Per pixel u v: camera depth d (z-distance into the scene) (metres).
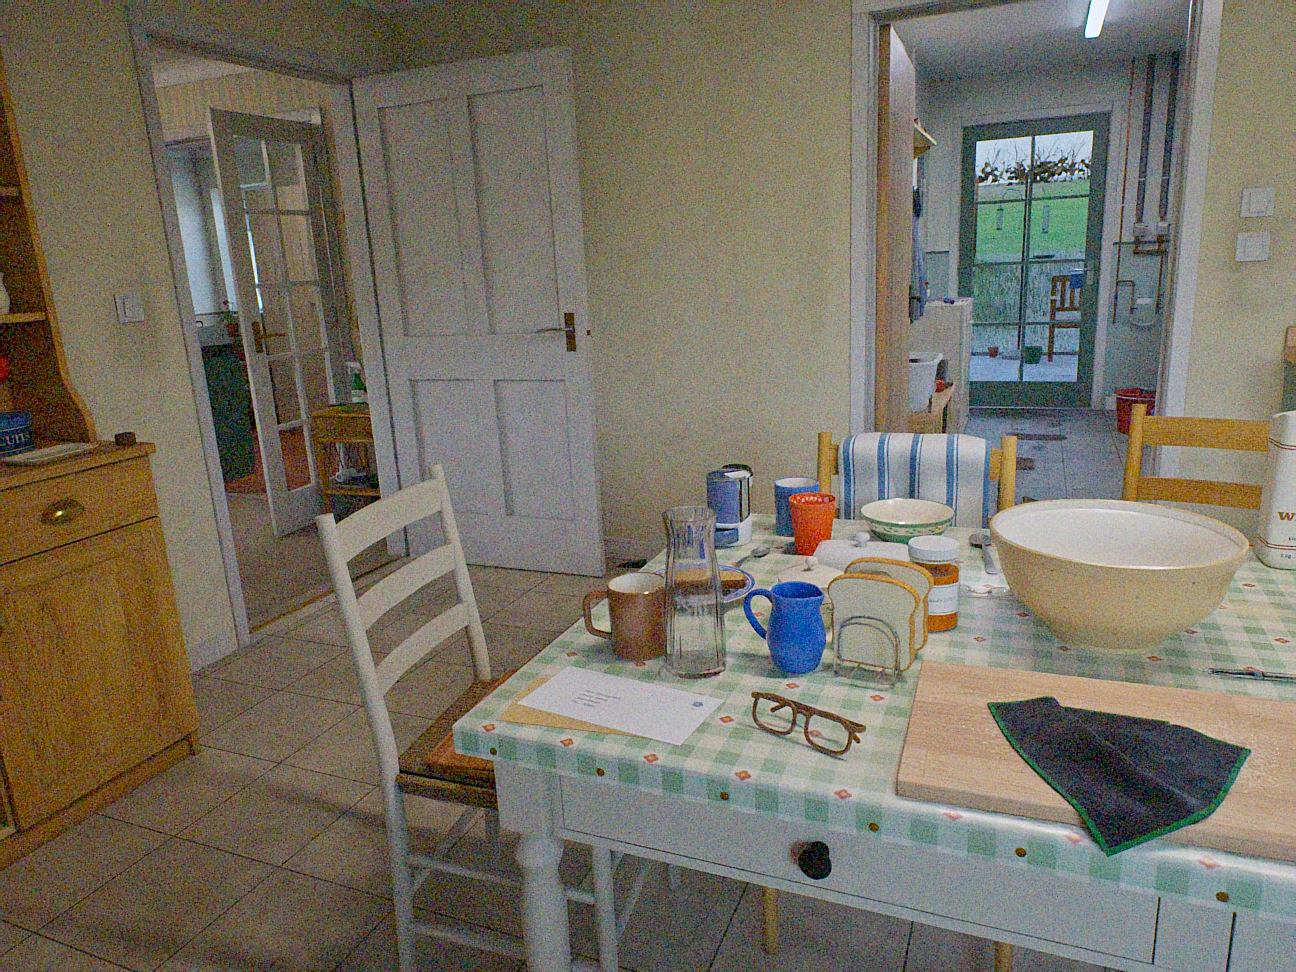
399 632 3.227
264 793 2.264
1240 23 2.614
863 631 1.082
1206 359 2.853
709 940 1.699
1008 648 1.138
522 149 3.346
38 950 1.767
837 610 1.094
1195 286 2.805
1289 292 2.724
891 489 1.782
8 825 2.014
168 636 2.341
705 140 3.314
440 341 3.677
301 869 1.966
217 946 1.752
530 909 1.096
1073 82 6.186
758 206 3.296
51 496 2.042
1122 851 0.753
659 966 1.643
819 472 1.833
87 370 2.612
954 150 6.568
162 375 2.837
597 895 1.391
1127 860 0.757
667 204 3.431
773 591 1.110
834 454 1.824
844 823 0.856
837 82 3.086
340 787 2.272
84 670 2.136
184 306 2.882
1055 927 0.848
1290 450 1.306
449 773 1.469
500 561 3.835
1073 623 1.080
